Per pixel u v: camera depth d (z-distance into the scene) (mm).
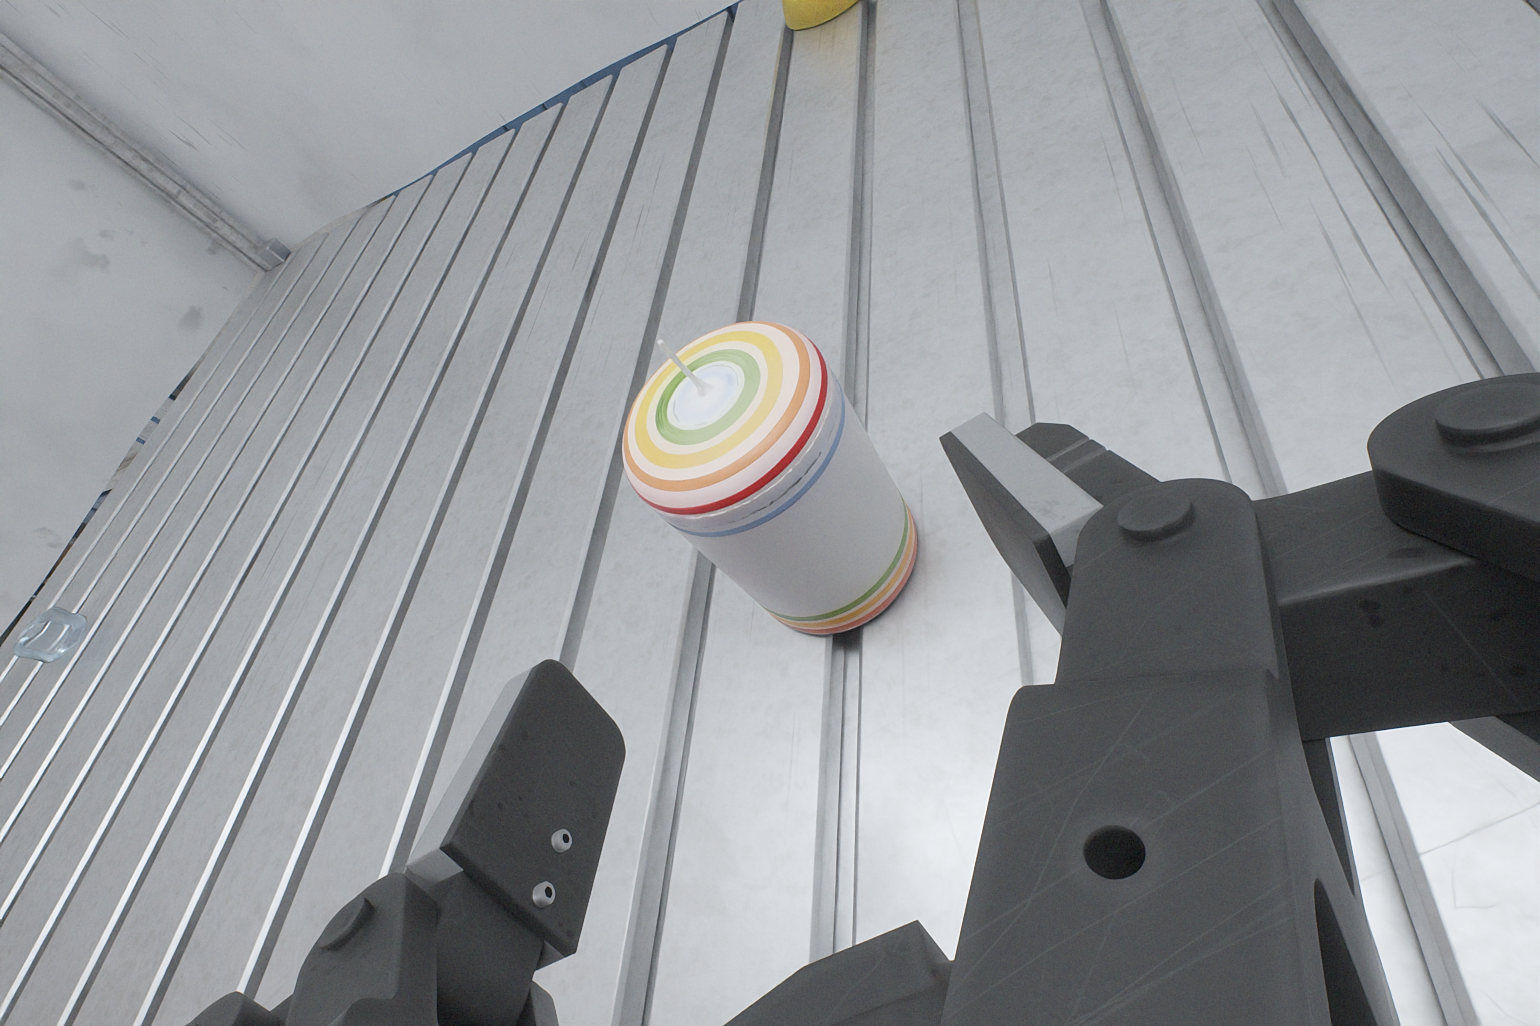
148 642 376
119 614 415
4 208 529
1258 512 53
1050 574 61
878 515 159
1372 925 121
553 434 297
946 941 138
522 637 241
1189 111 223
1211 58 230
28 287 536
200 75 551
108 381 579
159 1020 227
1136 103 248
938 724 160
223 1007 69
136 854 280
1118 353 189
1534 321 146
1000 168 251
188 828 273
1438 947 109
